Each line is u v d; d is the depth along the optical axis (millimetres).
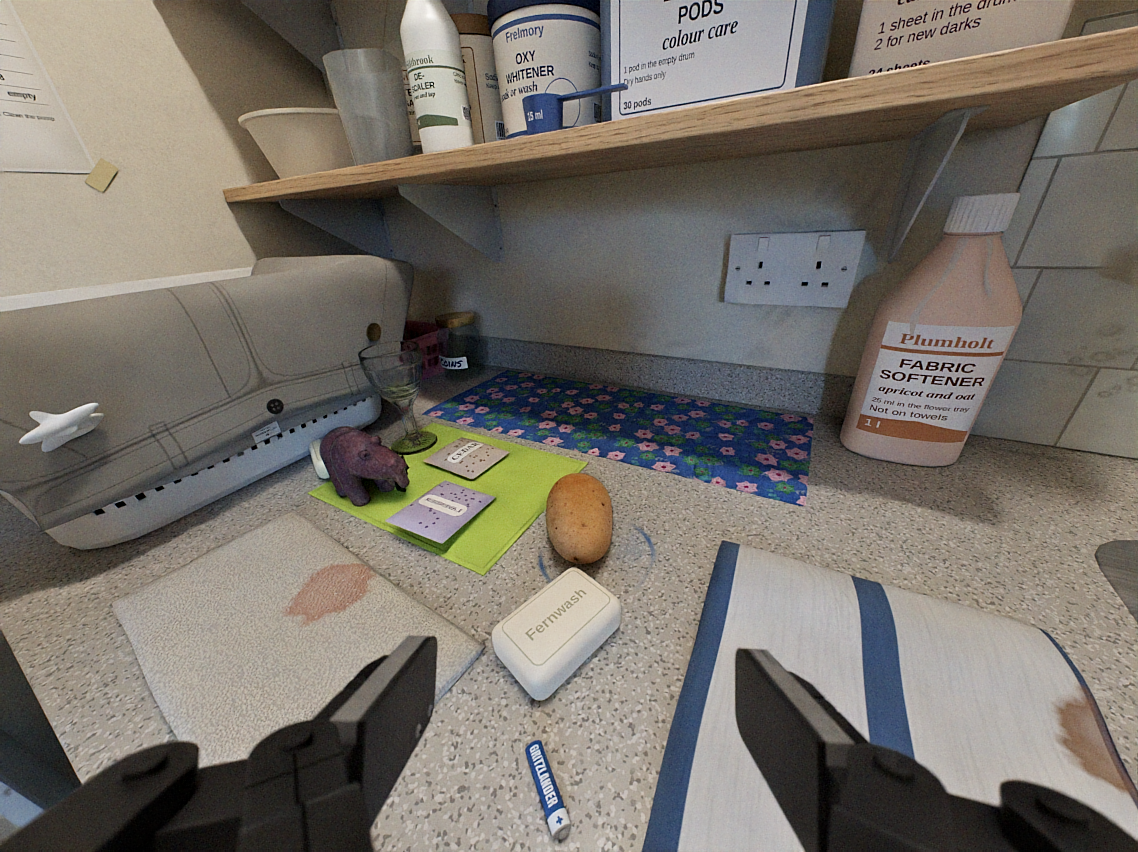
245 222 727
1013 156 410
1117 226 392
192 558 404
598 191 624
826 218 503
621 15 357
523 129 458
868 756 67
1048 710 239
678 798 213
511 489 471
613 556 374
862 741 77
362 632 309
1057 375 457
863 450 486
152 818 55
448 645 295
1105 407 449
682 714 248
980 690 250
